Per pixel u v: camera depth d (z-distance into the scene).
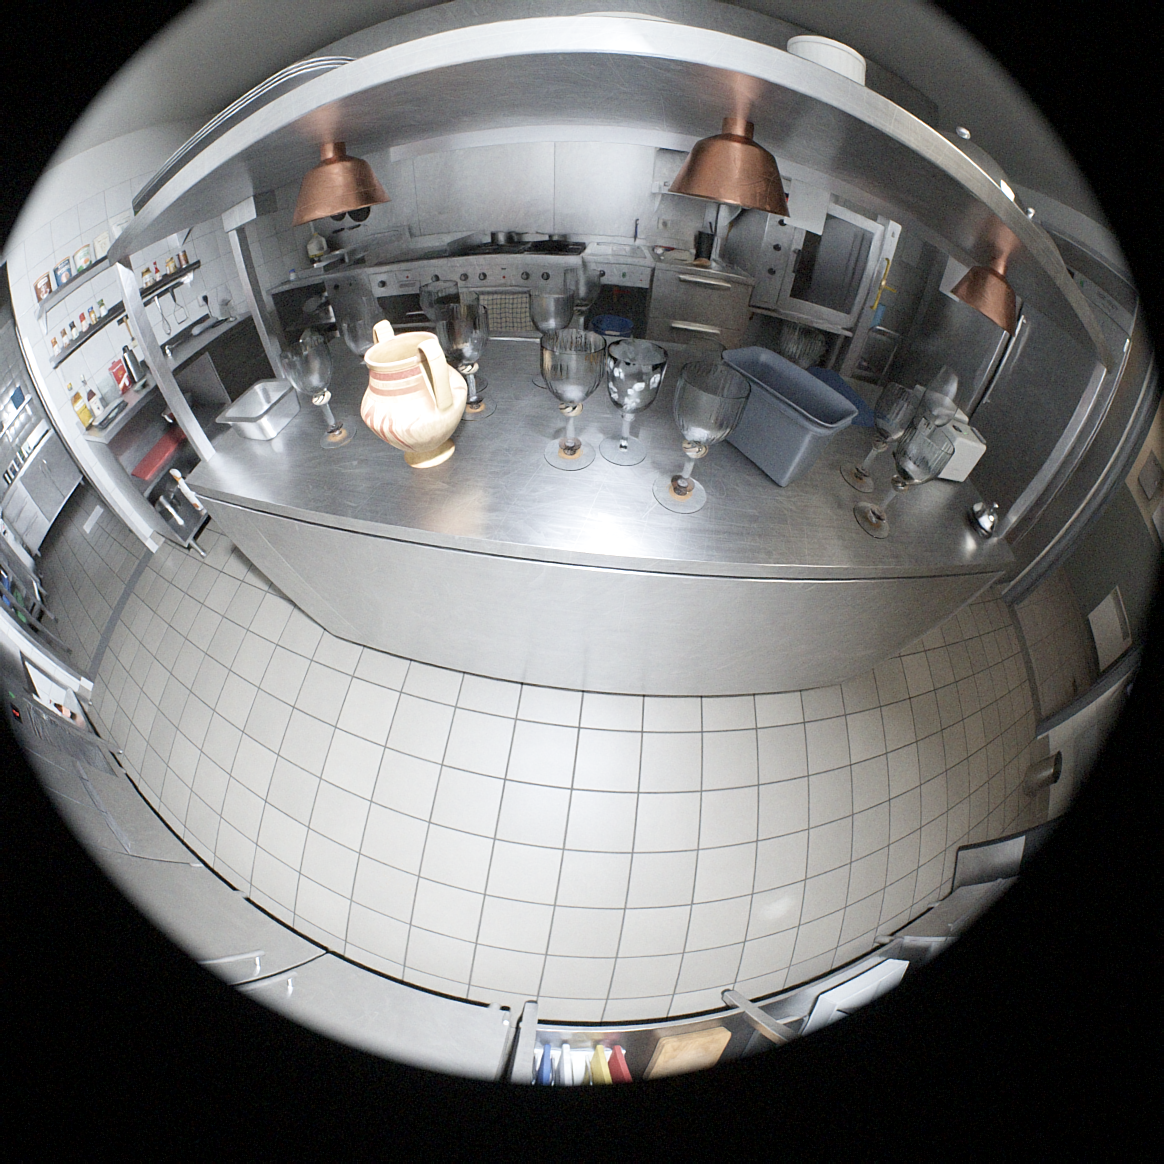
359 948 0.292
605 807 0.783
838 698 0.946
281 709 0.888
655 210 1.948
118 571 1.084
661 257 1.735
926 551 0.386
